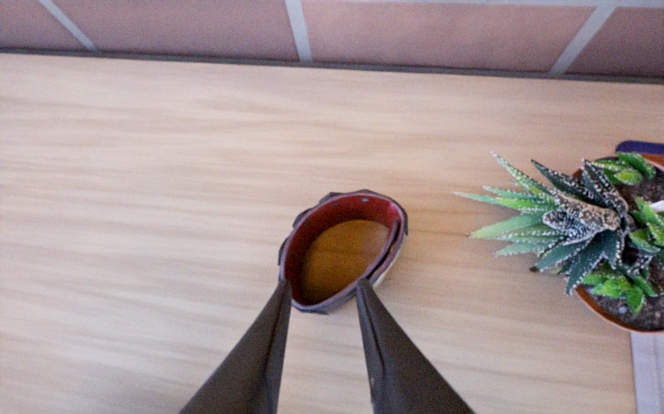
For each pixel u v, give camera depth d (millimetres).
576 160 235
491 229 199
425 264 220
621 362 193
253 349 91
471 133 249
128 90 290
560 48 256
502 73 288
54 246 247
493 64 280
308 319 215
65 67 305
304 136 260
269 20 267
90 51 332
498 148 243
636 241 142
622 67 266
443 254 222
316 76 278
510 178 235
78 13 287
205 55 316
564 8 226
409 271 220
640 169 157
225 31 284
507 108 253
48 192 263
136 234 245
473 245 222
